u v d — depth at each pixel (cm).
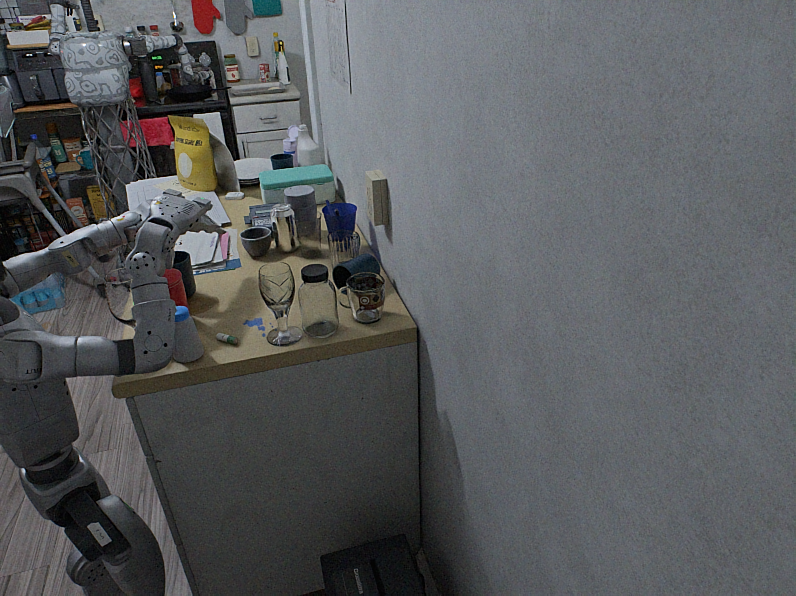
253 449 132.0
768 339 40.0
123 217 122.7
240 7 375.8
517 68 67.2
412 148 111.7
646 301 51.9
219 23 380.7
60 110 379.1
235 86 367.2
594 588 70.5
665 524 54.7
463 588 130.5
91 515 112.2
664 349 50.6
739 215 40.5
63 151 379.7
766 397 40.9
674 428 51.1
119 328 301.5
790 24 34.6
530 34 63.2
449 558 138.4
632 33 47.8
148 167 323.4
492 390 92.3
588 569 71.1
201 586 148.8
